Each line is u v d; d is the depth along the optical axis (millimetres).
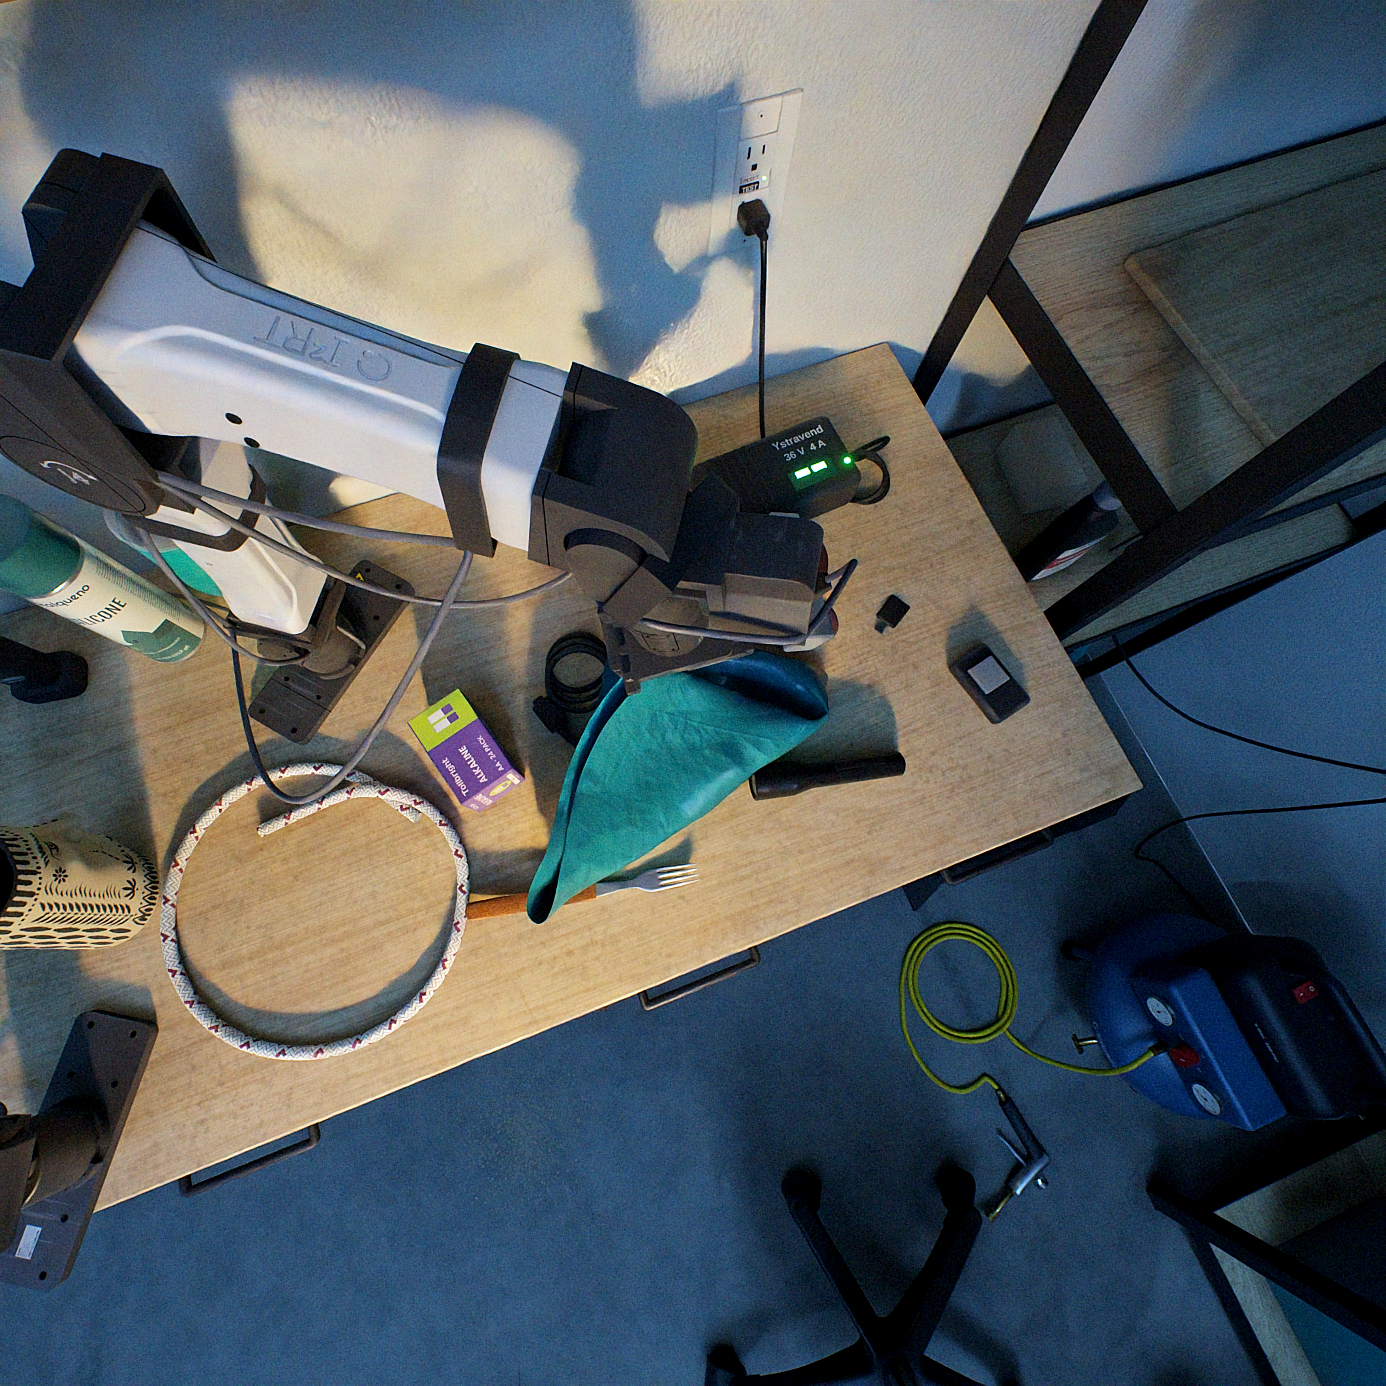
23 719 650
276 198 434
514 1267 1284
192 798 630
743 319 677
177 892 601
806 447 673
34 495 571
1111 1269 1289
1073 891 1488
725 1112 1361
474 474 252
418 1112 1357
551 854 541
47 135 368
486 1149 1339
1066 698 664
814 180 562
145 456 278
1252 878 1418
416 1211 1308
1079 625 757
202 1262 1283
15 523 486
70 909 517
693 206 544
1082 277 667
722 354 712
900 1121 1358
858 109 519
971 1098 1371
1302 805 1260
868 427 752
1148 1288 1281
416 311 542
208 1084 562
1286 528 999
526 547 295
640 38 425
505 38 401
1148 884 1493
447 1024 577
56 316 220
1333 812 1209
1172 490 599
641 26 420
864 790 636
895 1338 1141
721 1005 1417
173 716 652
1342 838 1209
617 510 259
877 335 775
